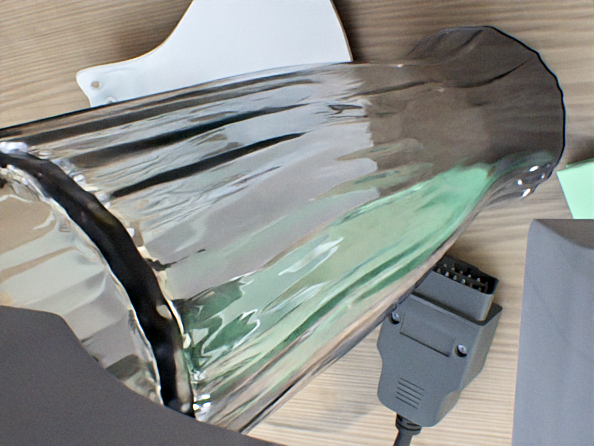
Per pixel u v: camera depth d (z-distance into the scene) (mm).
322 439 414
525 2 296
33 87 449
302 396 413
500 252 331
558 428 126
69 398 74
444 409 347
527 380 144
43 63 439
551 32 295
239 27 358
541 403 135
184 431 68
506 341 342
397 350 347
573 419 122
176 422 69
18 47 446
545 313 132
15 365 83
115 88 409
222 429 68
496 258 333
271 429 432
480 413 360
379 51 333
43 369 81
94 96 405
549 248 129
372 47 334
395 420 367
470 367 332
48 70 439
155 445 66
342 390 398
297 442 424
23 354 86
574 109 299
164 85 376
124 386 75
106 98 404
